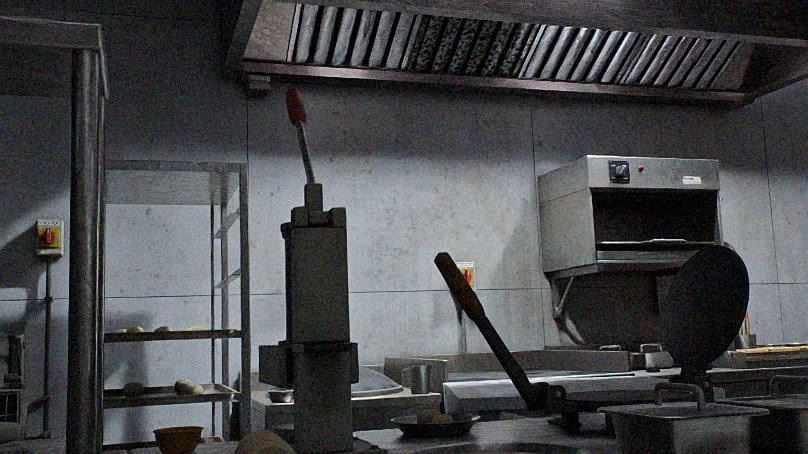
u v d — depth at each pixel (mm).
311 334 1209
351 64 3380
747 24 3105
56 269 3047
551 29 3432
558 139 3766
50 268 3007
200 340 3169
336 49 3303
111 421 3035
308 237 1227
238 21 2772
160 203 2963
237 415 3173
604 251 3272
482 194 3613
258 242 3286
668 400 1343
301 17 3153
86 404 967
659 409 1110
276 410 2506
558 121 3779
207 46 3329
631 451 1062
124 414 3052
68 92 1188
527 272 3629
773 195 4094
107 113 3176
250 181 3309
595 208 3756
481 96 3676
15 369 2737
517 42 3454
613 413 1069
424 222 3513
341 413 1207
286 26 3164
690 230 3634
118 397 2755
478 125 3652
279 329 3266
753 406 1097
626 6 2949
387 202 3474
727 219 3991
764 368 3077
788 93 4208
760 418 1106
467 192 3593
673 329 1574
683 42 3641
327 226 1288
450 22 3302
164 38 3281
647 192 3452
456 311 3503
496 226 3613
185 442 1322
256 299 3254
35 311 3007
